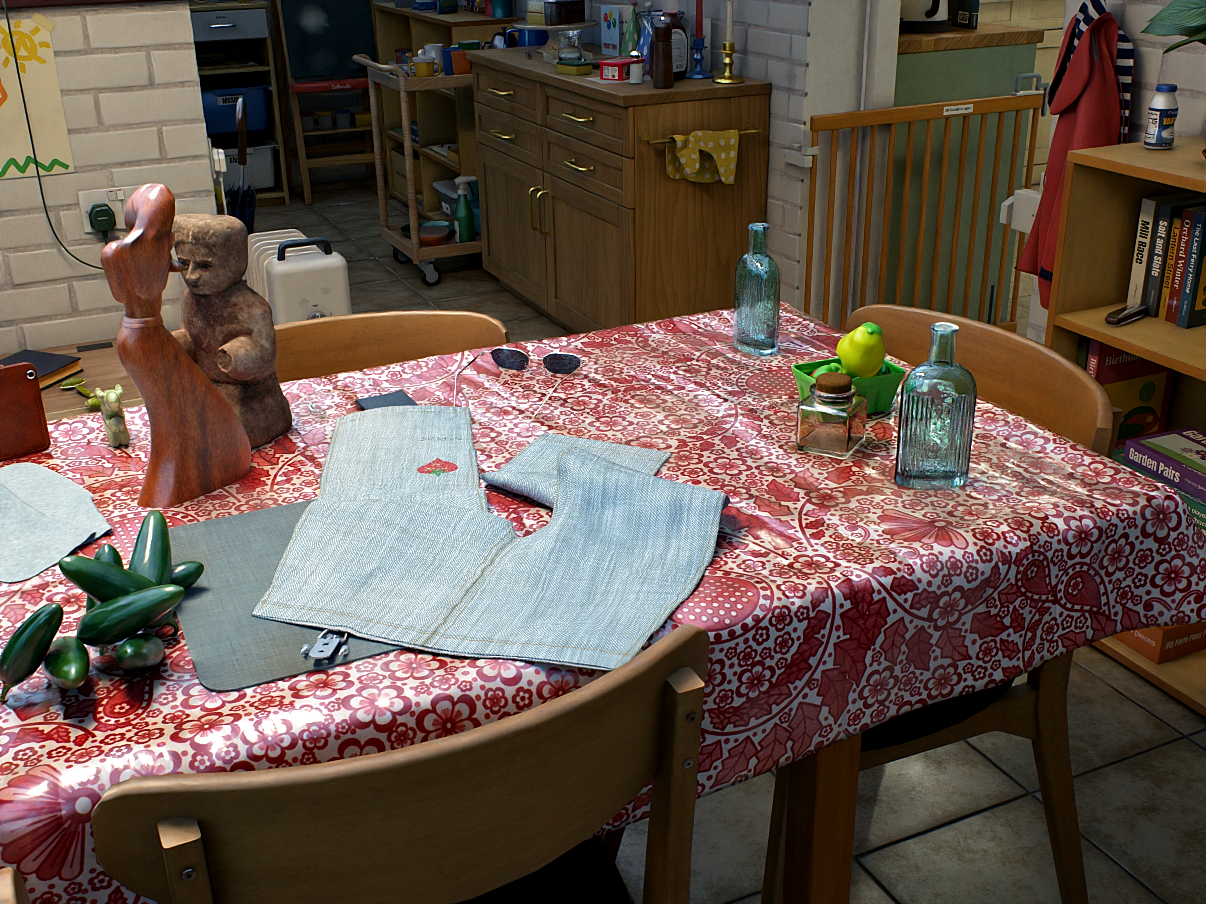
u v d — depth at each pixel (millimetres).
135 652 979
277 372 1720
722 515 1265
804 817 1274
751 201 3644
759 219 3676
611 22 4124
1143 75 2412
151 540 1099
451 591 1126
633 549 1194
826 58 3405
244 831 852
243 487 1344
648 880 1089
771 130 3585
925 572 1161
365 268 4955
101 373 2572
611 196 3575
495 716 1004
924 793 2044
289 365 1727
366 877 891
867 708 1186
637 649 1027
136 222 1218
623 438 1446
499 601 1108
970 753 2136
